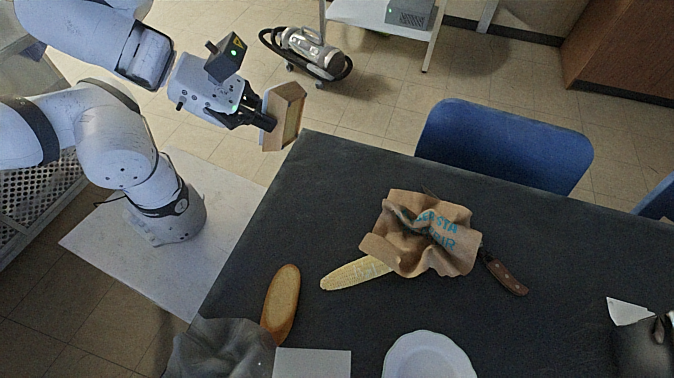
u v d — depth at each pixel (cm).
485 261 69.0
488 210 77.8
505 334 61.5
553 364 58.8
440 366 57.2
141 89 210.0
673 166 189.6
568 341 61.2
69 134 57.1
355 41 253.9
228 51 45.9
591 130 204.9
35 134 50.6
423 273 67.9
